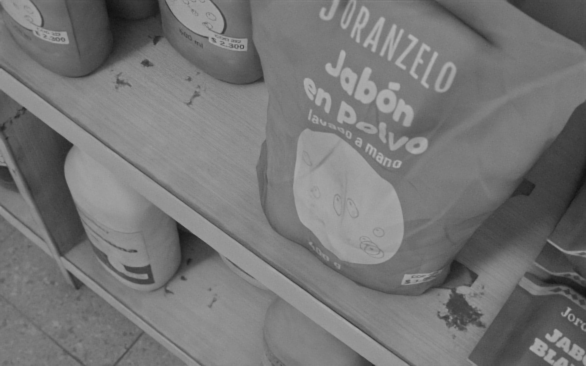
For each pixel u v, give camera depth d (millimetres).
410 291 475
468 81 326
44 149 735
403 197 392
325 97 369
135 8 547
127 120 528
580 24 366
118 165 525
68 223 860
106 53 538
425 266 437
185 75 544
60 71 532
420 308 483
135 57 549
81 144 543
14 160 704
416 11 322
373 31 332
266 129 467
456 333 477
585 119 542
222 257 889
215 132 527
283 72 388
